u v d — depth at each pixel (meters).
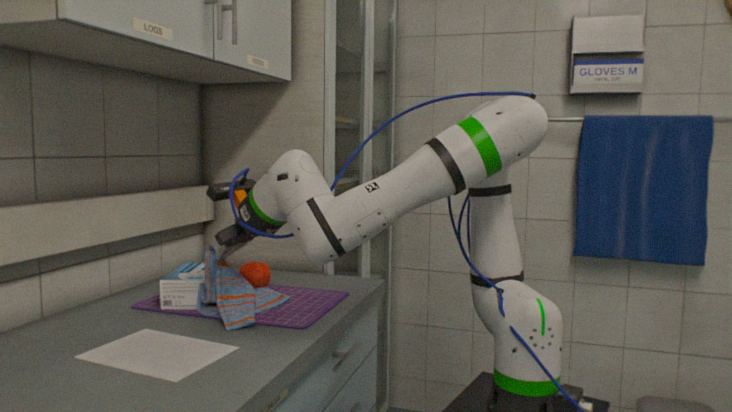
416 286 2.370
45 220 1.115
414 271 2.366
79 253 1.261
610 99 2.072
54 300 1.200
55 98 1.178
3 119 1.064
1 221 1.022
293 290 1.417
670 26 1.989
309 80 1.583
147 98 1.460
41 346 1.009
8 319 1.094
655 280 2.087
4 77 1.062
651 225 2.002
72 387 0.843
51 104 1.169
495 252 1.221
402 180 1.012
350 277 1.582
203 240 1.741
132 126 1.410
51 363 0.932
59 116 1.191
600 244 2.037
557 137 2.141
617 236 2.021
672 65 1.999
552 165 2.157
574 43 2.088
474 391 1.217
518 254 1.242
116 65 1.292
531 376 1.053
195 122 1.672
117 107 1.356
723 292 2.022
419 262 2.355
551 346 1.052
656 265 2.081
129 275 1.424
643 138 1.965
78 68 1.234
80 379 0.872
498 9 2.159
